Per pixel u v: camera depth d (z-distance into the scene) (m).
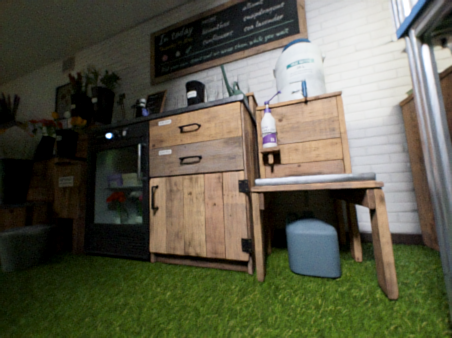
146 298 0.650
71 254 1.179
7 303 0.649
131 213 1.435
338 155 0.914
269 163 1.027
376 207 0.605
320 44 1.309
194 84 1.186
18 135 1.173
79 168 1.190
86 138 1.667
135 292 0.696
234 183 0.817
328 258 0.718
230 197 0.817
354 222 0.863
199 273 0.821
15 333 0.516
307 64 1.014
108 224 1.067
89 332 0.501
